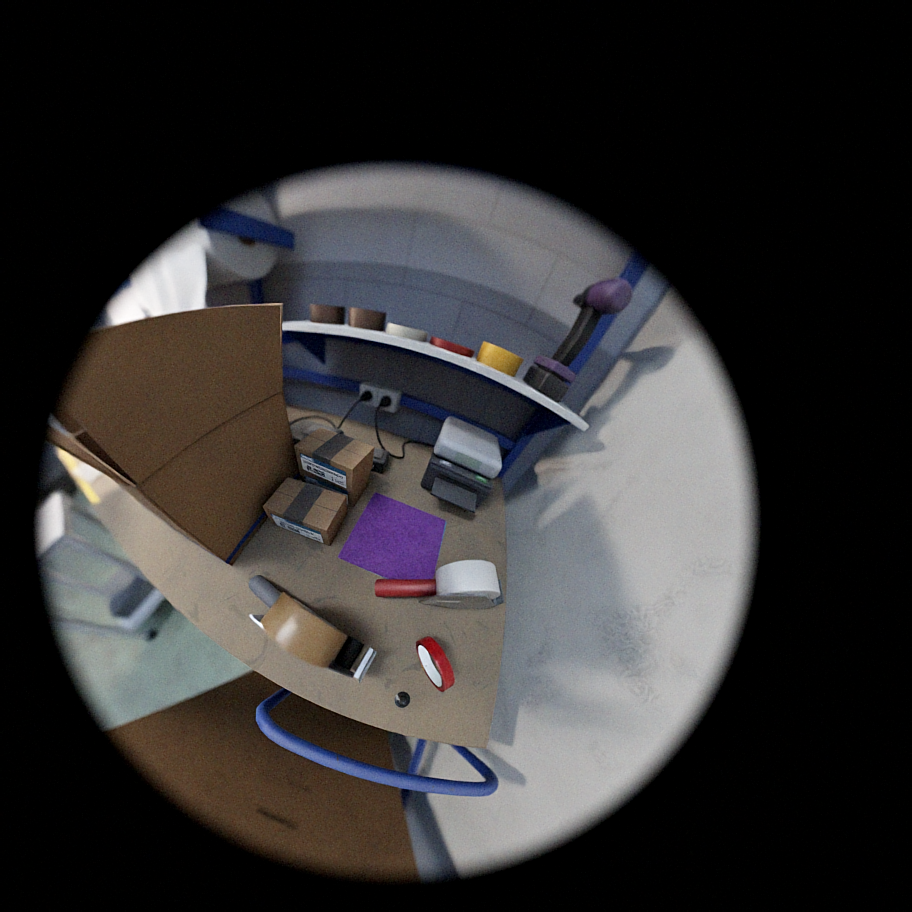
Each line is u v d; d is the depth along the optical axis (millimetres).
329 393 733
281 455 379
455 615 371
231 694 419
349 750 423
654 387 202
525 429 547
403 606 363
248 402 236
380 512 481
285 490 381
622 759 93
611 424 317
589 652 226
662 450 190
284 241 247
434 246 271
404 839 166
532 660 337
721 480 98
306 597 333
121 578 560
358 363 602
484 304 354
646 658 138
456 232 232
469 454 463
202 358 133
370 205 208
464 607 355
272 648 266
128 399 85
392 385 638
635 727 105
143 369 85
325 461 370
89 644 452
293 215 226
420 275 339
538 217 153
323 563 380
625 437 275
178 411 140
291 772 262
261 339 189
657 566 171
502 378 314
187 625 788
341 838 146
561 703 221
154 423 119
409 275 344
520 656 377
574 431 458
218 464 232
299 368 666
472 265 286
